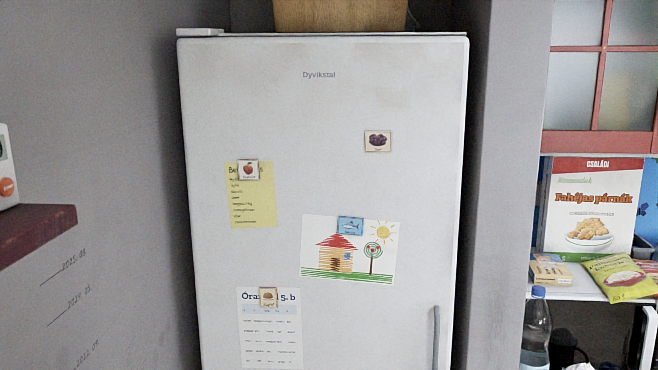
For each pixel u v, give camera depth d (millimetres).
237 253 1194
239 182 1150
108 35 947
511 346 1221
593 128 1362
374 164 1113
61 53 810
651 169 1696
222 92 1102
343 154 1113
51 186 791
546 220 1591
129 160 1036
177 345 1302
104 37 934
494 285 1186
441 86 1060
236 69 1087
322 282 1194
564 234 1595
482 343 1225
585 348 1443
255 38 1073
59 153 810
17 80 713
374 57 1057
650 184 1709
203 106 1113
